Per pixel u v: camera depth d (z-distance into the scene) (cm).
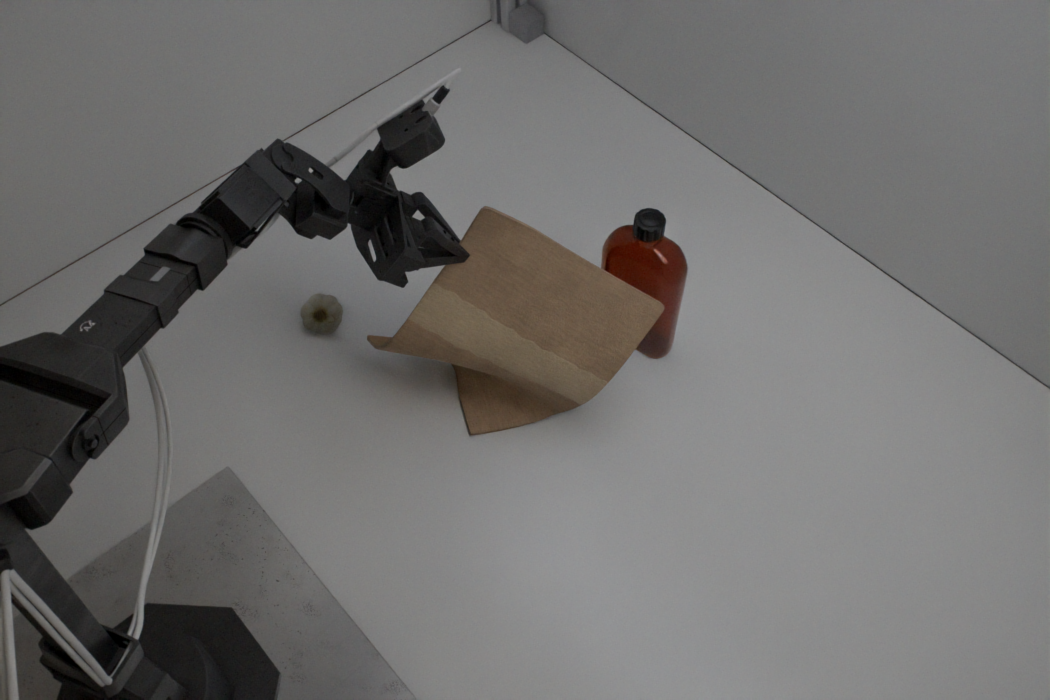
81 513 103.5
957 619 95.4
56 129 109.1
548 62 141.8
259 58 122.2
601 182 128.5
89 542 101.6
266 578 97.6
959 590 97.0
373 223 86.6
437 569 99.3
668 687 92.3
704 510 102.3
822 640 94.5
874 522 101.2
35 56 102.0
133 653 74.0
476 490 104.1
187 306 118.5
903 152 106.0
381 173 83.9
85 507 103.9
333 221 82.3
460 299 96.8
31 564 61.8
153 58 111.8
